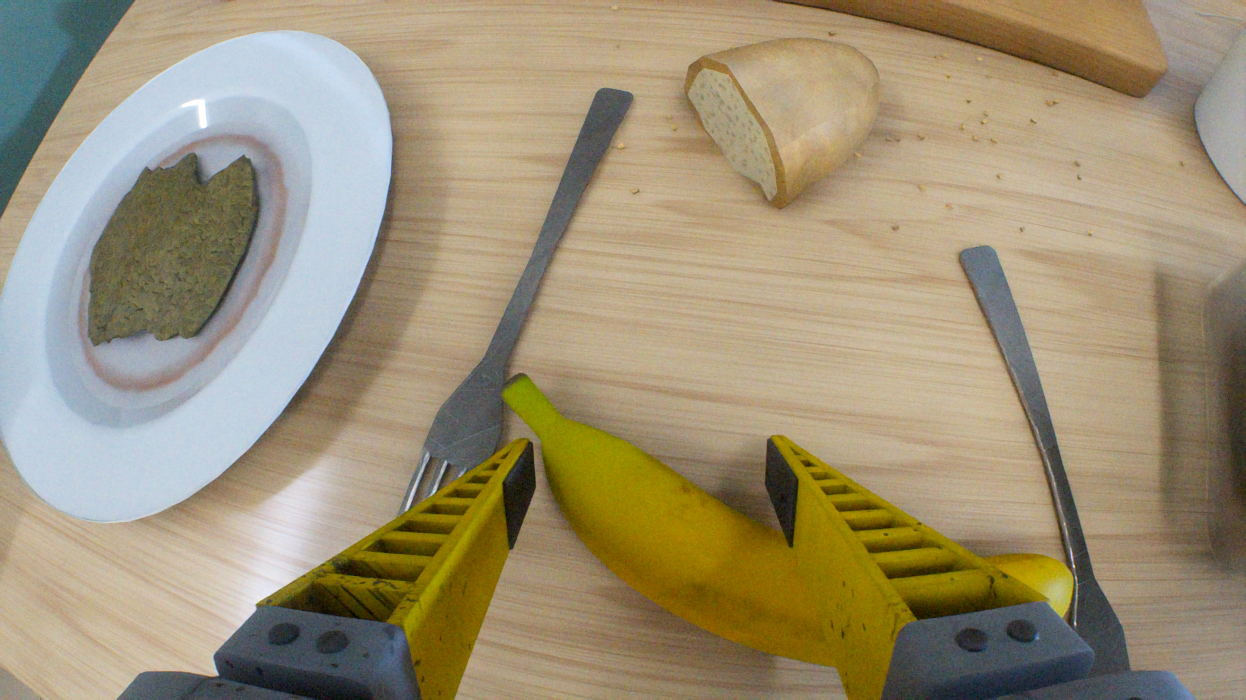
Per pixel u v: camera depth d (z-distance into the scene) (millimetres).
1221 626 129
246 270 205
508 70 231
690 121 212
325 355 194
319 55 225
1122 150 194
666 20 233
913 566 85
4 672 844
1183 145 192
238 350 185
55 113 342
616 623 157
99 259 206
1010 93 207
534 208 205
